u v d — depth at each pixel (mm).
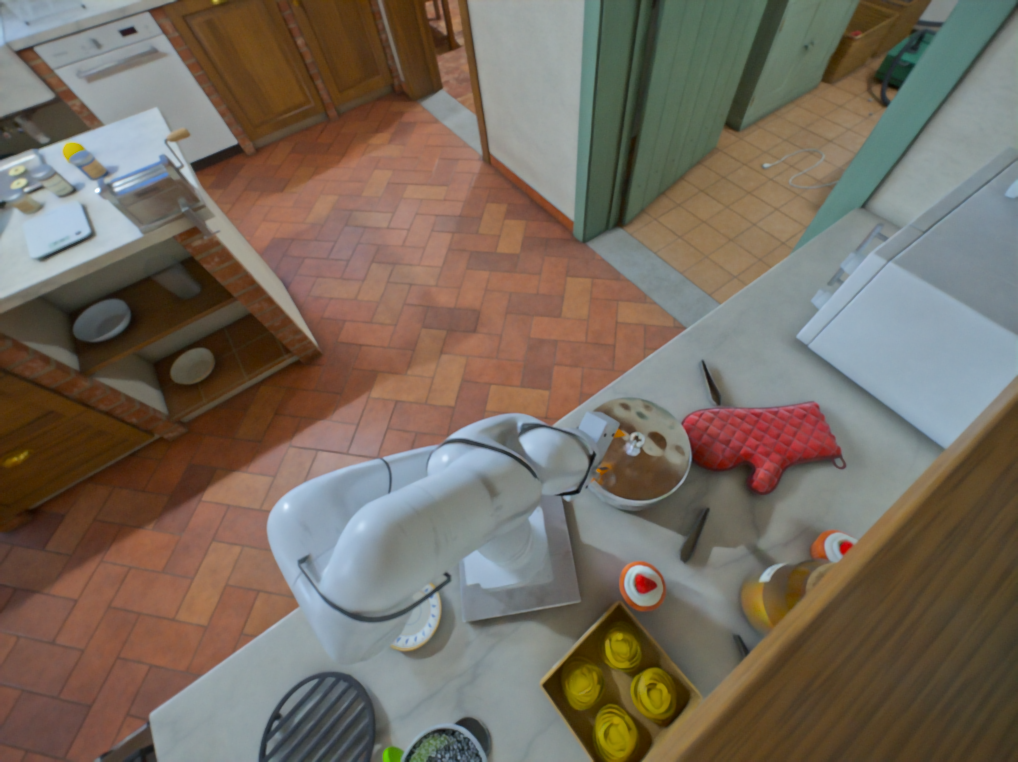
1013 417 293
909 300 693
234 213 2715
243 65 2657
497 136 2530
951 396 722
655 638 677
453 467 381
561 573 719
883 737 215
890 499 759
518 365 2006
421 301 2243
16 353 1329
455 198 2647
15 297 1185
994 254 680
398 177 2793
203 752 642
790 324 958
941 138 929
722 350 935
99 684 1466
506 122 2361
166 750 646
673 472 717
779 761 213
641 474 716
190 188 1267
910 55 2796
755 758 214
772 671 231
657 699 619
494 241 2434
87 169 1383
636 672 653
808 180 2522
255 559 1641
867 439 815
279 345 2030
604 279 2241
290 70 2814
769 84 2634
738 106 2715
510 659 675
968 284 654
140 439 1801
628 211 2341
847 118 2800
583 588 719
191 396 1917
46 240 1250
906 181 1022
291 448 1867
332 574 302
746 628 676
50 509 1796
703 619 686
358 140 3040
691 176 2608
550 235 2429
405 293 2279
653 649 667
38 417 1496
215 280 1712
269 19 2584
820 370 895
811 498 768
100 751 1373
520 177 2575
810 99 2934
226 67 2616
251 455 1862
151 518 1748
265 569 1621
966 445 289
